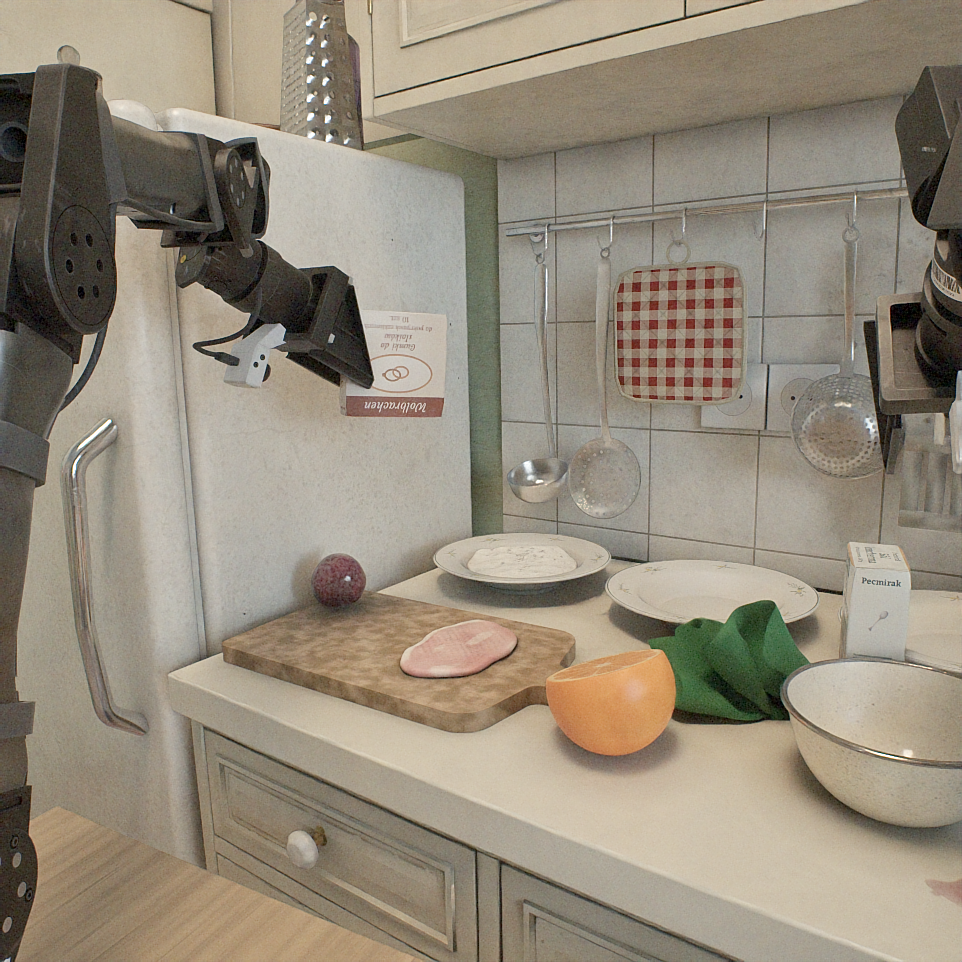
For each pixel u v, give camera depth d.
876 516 0.932
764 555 1.019
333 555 0.889
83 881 0.462
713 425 1.024
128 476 0.787
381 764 0.602
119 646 0.853
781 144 0.930
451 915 0.609
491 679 0.703
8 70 1.189
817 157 0.909
